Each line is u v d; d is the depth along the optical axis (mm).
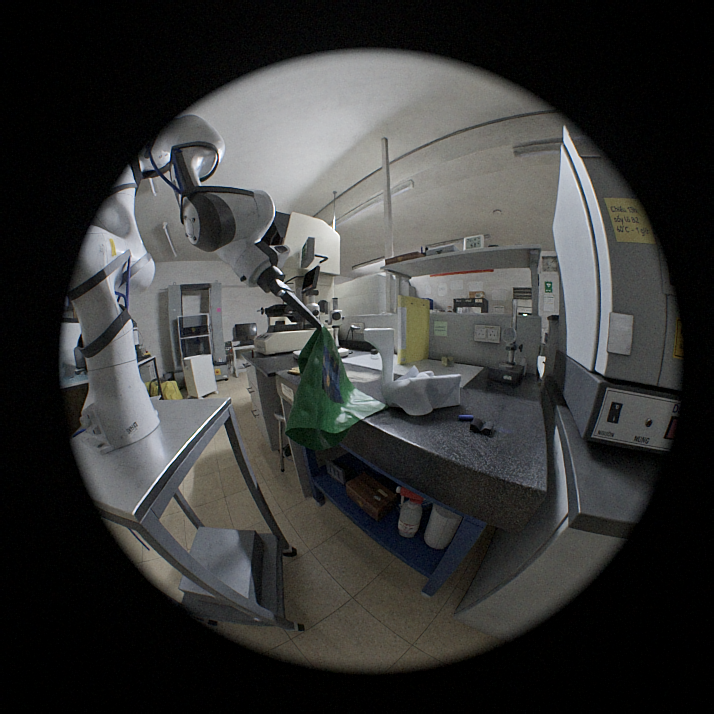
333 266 1346
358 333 1406
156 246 1592
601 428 156
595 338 190
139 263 173
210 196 157
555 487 209
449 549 303
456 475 234
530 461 202
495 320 747
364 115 678
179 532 452
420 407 386
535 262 584
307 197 1719
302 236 1116
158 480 123
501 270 2971
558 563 104
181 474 173
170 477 149
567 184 171
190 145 111
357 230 2574
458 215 1939
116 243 105
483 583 262
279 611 228
